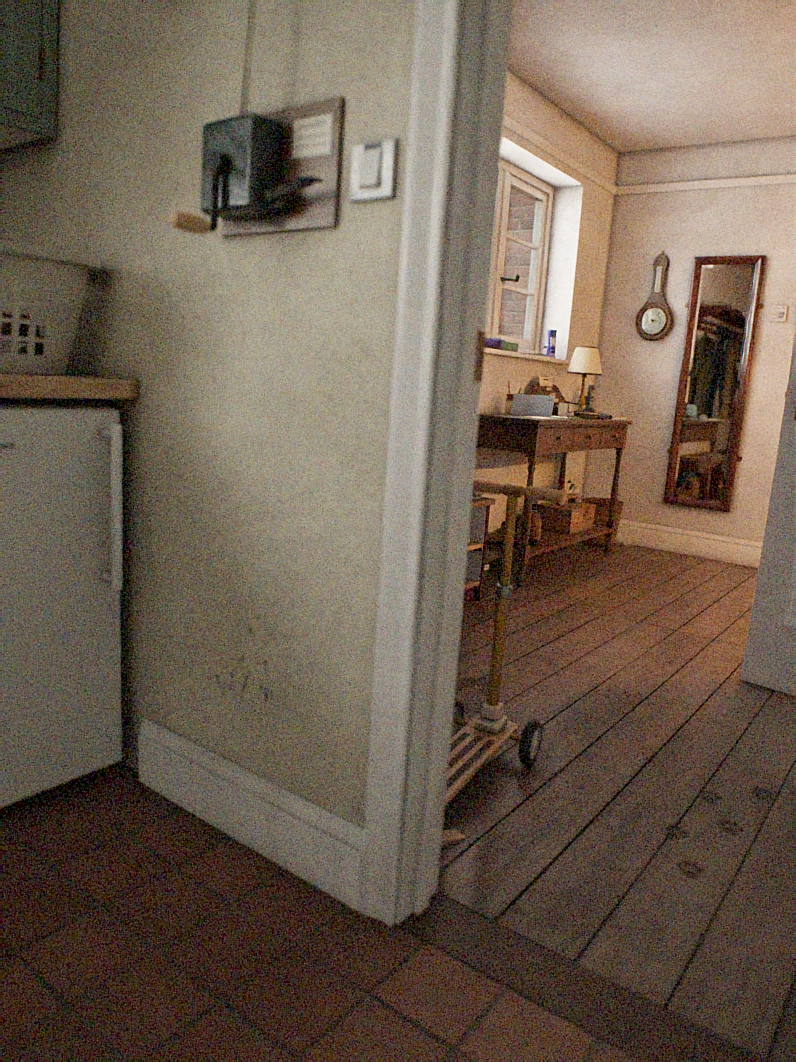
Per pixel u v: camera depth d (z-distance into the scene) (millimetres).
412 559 1201
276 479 1380
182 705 1633
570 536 4166
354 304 1227
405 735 1255
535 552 3718
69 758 1621
